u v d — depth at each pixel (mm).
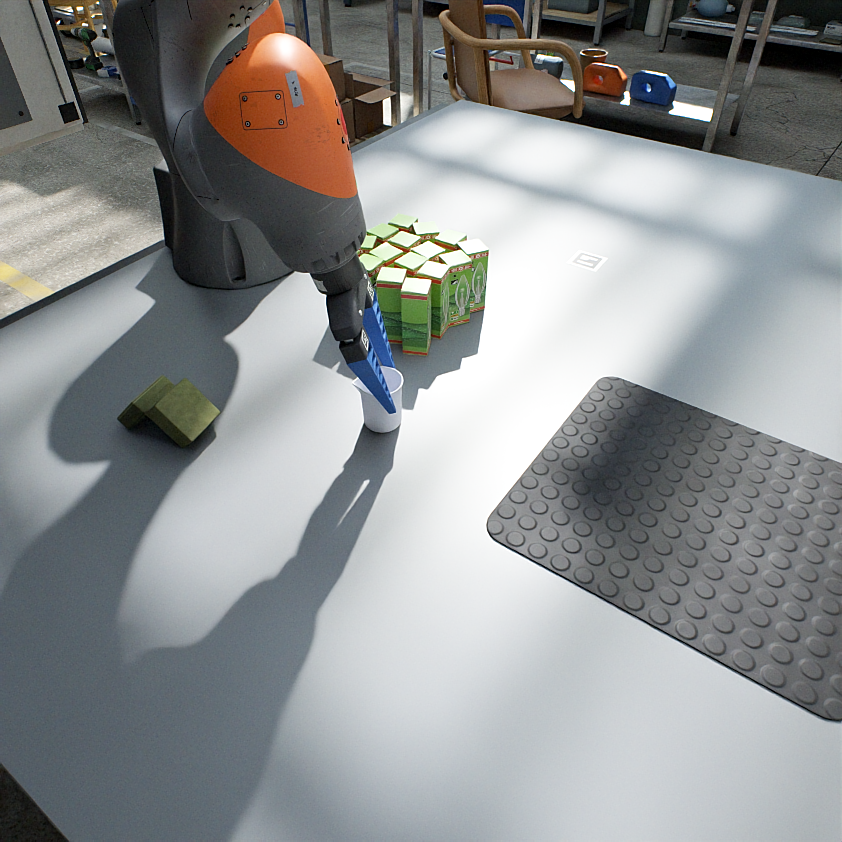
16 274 2672
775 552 712
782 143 3626
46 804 539
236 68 550
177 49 585
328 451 834
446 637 645
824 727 578
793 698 595
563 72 3947
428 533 738
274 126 552
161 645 642
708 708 592
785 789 542
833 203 1338
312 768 558
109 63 4192
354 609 669
